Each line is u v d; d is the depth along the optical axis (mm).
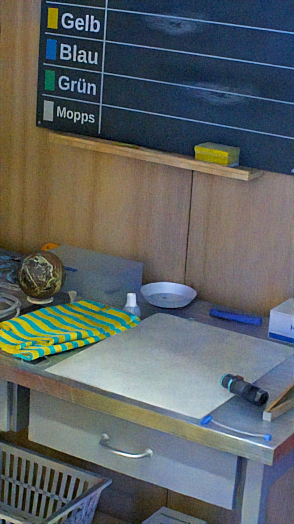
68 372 2601
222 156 2915
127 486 3416
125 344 2779
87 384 2553
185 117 3019
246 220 3009
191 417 2427
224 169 2911
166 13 2977
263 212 2978
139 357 2708
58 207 3312
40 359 2666
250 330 2933
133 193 3170
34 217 3365
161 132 3066
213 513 3276
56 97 3214
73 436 2613
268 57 2858
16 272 3019
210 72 2951
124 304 3055
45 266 2972
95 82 3137
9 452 3360
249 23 2863
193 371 2650
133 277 3174
